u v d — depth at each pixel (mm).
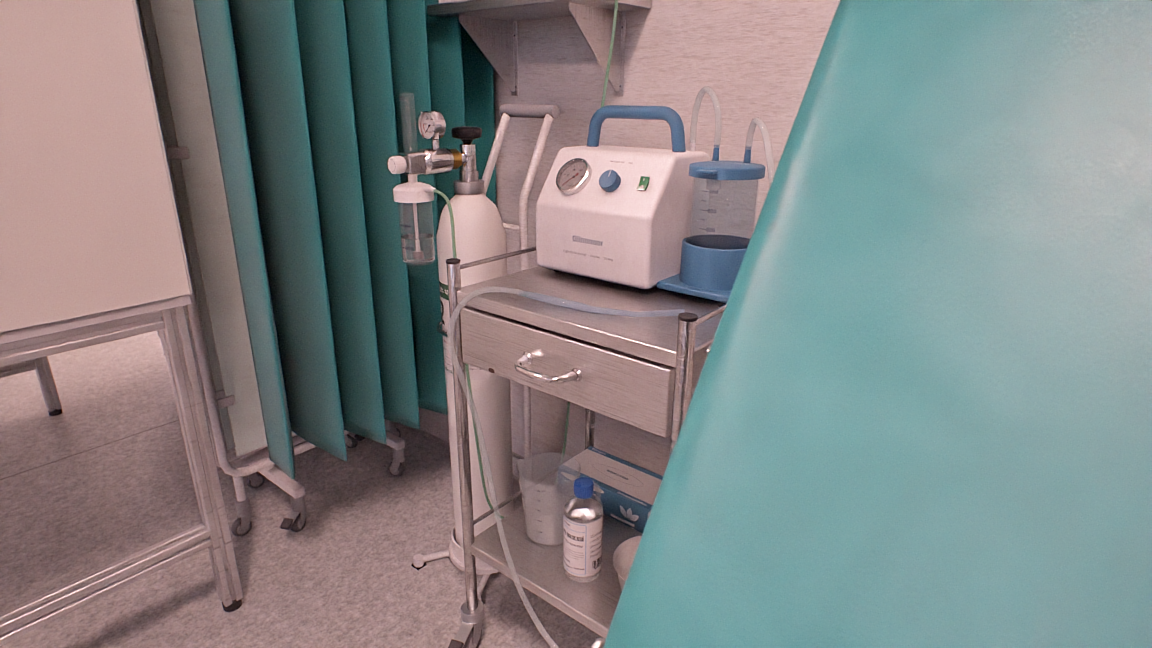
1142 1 377
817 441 390
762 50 1134
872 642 342
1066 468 323
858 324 401
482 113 1552
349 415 1522
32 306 1012
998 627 317
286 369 1465
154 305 1148
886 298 397
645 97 1305
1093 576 304
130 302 1113
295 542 1628
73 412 2287
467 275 1271
